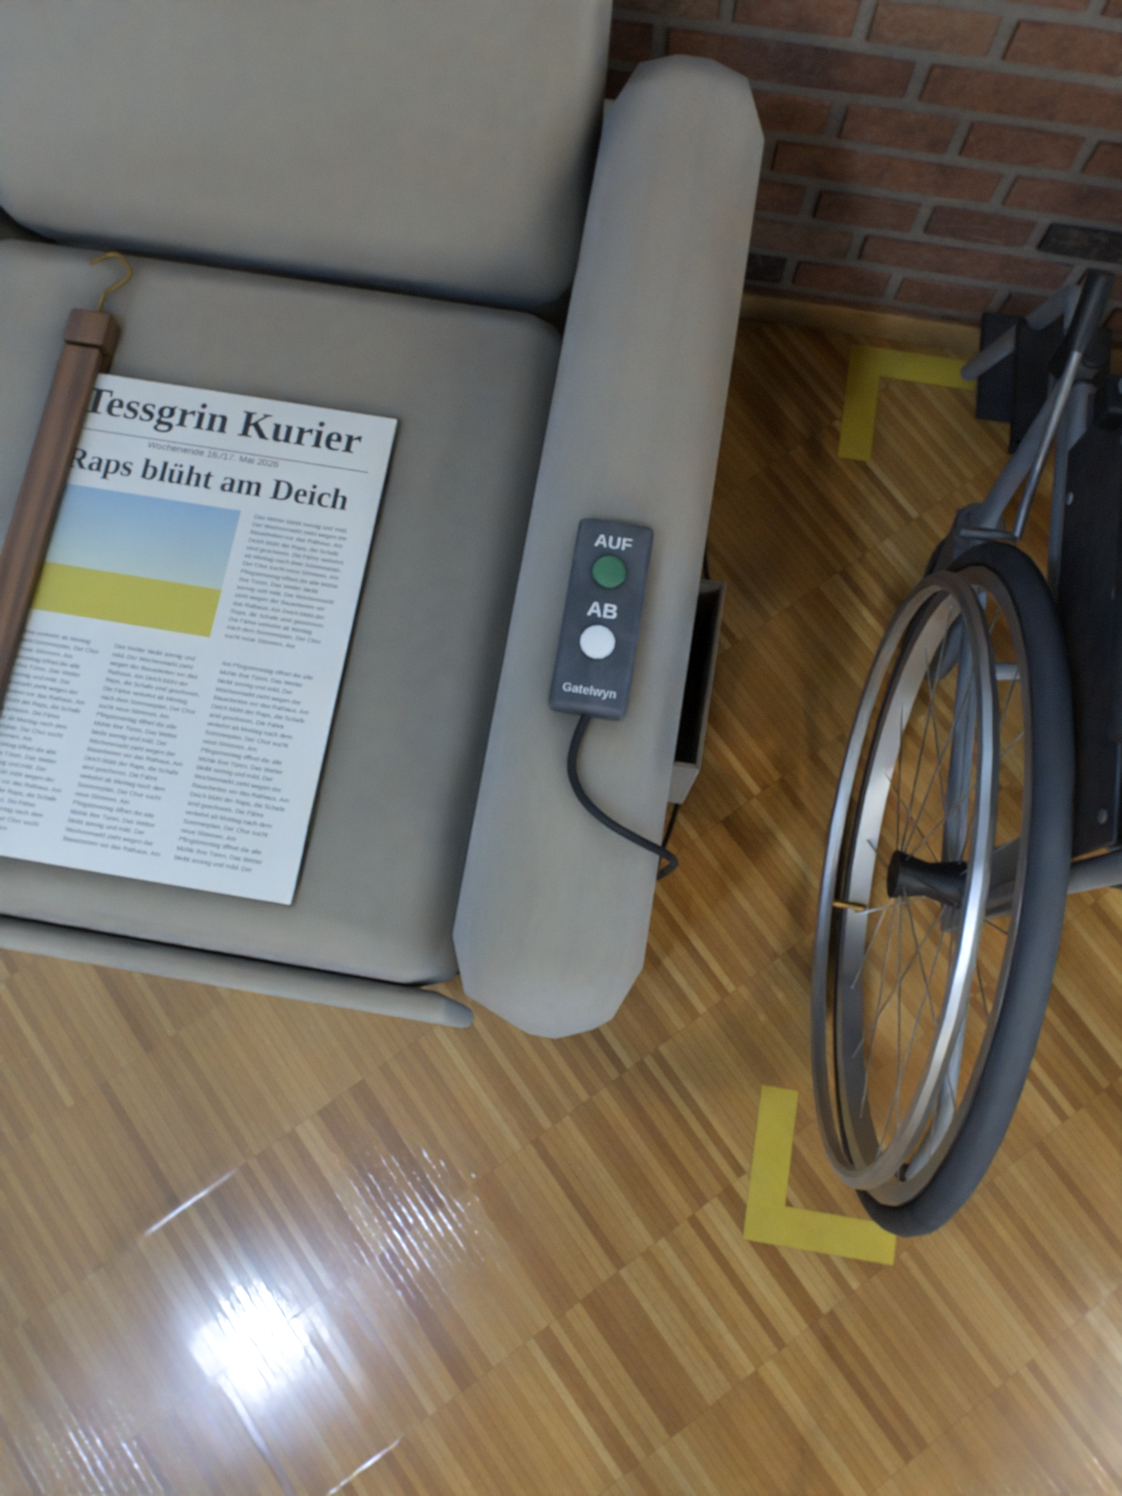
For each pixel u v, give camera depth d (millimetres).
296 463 985
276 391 1012
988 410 1405
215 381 1014
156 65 911
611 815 768
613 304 858
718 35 1150
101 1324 1269
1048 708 824
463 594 968
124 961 939
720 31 1147
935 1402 1251
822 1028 1265
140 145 979
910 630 1246
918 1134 880
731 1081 1330
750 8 1112
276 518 973
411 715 944
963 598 954
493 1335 1267
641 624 799
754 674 1443
